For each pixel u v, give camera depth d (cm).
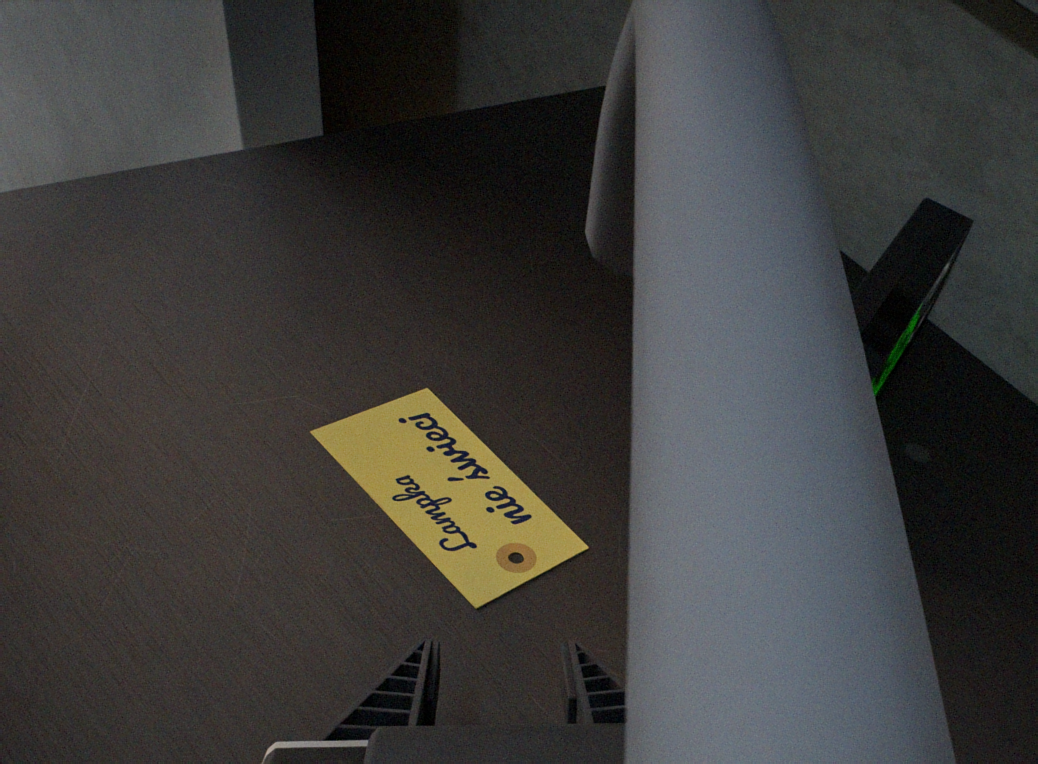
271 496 33.0
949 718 34.7
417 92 71.8
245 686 28.7
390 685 22.2
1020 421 46.6
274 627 30.1
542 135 50.9
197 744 27.3
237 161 43.2
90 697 27.3
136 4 53.4
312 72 46.3
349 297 39.8
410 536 33.4
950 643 36.9
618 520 36.3
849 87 47.5
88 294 36.3
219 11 42.4
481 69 65.7
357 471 34.4
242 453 33.7
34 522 30.1
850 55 46.7
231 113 46.1
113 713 27.2
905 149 47.0
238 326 37.2
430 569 32.9
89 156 73.4
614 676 23.5
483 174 47.4
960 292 48.4
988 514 42.0
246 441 34.1
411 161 46.5
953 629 37.4
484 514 34.8
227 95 45.5
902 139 46.8
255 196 42.1
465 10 64.2
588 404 39.6
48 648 27.9
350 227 42.5
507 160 48.7
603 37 57.0
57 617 28.5
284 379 36.2
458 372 38.8
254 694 28.6
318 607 30.9
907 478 42.0
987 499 42.5
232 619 29.9
